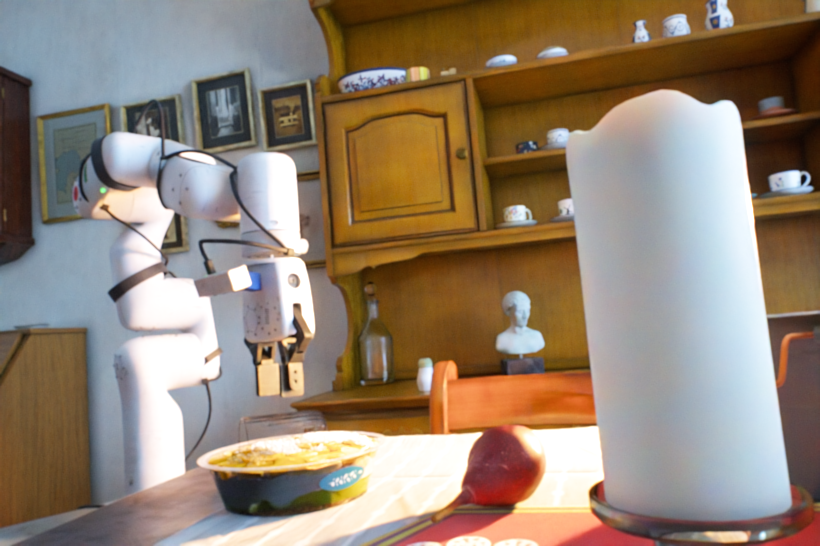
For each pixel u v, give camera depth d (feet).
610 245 1.024
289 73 6.838
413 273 6.265
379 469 2.320
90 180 3.298
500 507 1.699
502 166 5.685
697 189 0.969
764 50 5.333
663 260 0.970
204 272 6.885
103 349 7.102
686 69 5.614
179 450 3.480
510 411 3.539
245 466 1.849
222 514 1.869
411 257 5.403
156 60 7.244
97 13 7.487
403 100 5.519
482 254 6.120
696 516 0.931
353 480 1.872
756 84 5.668
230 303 6.783
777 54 5.442
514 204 6.087
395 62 6.487
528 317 5.971
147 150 3.267
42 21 7.666
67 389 6.728
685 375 0.948
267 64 6.908
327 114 5.677
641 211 0.988
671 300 0.962
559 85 5.748
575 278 5.899
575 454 2.302
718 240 0.964
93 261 7.226
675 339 0.956
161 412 3.408
